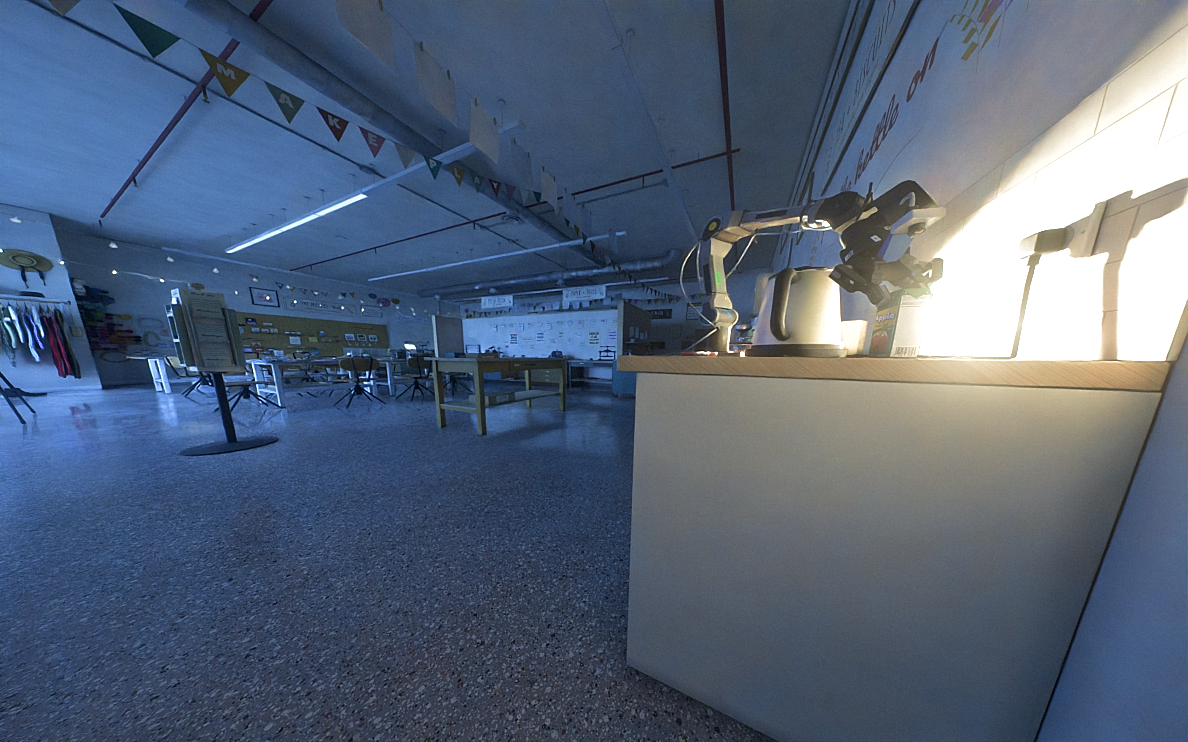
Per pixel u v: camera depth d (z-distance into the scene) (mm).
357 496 1323
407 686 571
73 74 2130
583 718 524
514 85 2175
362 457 1816
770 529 448
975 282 511
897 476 371
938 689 387
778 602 460
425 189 3569
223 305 1873
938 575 368
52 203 4024
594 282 8024
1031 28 459
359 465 1687
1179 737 247
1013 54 489
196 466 1643
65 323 4479
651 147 2804
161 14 1742
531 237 4993
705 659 532
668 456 502
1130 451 289
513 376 7008
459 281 8094
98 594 777
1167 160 284
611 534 1065
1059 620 328
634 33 1814
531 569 887
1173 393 270
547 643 660
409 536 1039
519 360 2608
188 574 850
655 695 561
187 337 1770
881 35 1049
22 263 4136
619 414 3239
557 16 1728
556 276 6661
